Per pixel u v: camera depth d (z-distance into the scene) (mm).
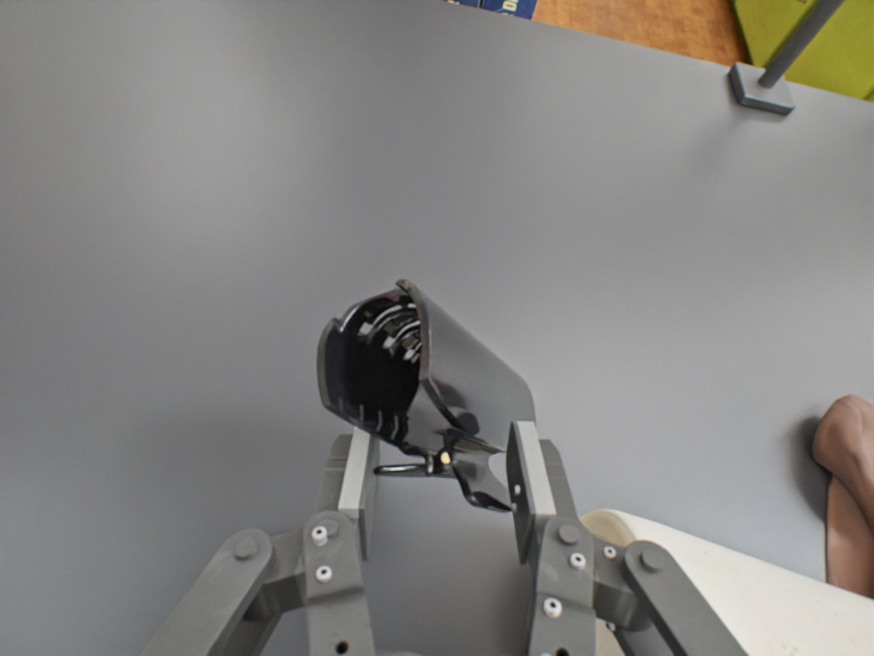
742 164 481
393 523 284
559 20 2234
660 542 201
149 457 282
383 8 523
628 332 368
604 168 450
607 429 329
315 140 418
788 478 330
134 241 348
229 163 393
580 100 493
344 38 489
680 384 353
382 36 499
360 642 93
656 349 365
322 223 378
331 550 115
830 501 324
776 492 324
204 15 478
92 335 312
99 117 398
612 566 118
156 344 315
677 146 480
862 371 381
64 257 335
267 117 423
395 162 418
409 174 414
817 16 464
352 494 130
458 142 440
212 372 311
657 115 499
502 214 407
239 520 273
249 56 458
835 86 1641
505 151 443
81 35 442
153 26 460
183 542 265
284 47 470
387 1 530
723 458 330
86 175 369
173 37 457
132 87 419
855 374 379
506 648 262
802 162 497
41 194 356
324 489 137
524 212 411
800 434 347
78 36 441
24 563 250
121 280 332
